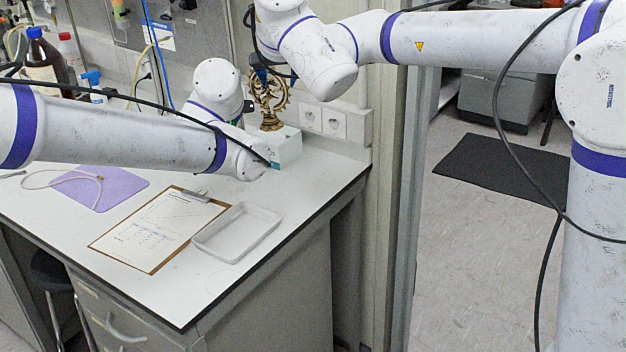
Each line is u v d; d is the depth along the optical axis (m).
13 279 1.894
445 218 2.946
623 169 0.617
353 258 1.787
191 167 0.991
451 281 2.543
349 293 1.917
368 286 1.970
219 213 1.470
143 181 1.619
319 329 1.772
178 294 1.224
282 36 1.009
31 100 0.714
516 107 3.553
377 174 1.680
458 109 4.044
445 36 0.913
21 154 0.714
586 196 0.667
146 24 1.782
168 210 1.489
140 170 1.679
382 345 2.092
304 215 1.454
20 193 1.596
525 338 2.249
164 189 1.585
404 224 1.713
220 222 1.415
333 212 1.556
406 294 1.909
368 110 1.555
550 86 3.829
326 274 1.689
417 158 1.592
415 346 2.237
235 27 1.742
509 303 2.414
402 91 1.525
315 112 1.634
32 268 1.811
